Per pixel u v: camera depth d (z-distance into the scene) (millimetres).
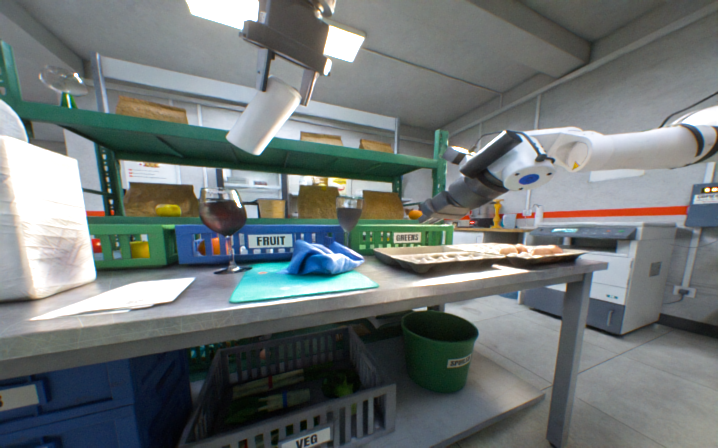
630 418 817
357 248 683
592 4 1514
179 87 1045
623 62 1688
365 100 2694
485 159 362
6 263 278
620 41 1696
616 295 1357
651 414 835
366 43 1845
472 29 1536
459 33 1568
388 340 1085
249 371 771
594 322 1456
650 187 1599
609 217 1799
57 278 322
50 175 321
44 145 4013
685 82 1446
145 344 260
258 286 352
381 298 346
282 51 299
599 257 1419
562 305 1612
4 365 219
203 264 546
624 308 1337
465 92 2526
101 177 967
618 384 991
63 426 374
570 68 1917
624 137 314
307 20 290
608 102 1771
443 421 639
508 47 1691
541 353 1228
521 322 1617
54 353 231
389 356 953
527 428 776
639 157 314
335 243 545
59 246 329
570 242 1931
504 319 1667
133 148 967
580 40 1783
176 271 474
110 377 390
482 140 2807
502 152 344
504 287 494
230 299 291
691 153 297
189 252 521
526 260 528
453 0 1337
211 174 2516
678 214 1496
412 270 489
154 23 1665
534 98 2249
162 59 2030
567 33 1715
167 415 525
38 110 606
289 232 601
